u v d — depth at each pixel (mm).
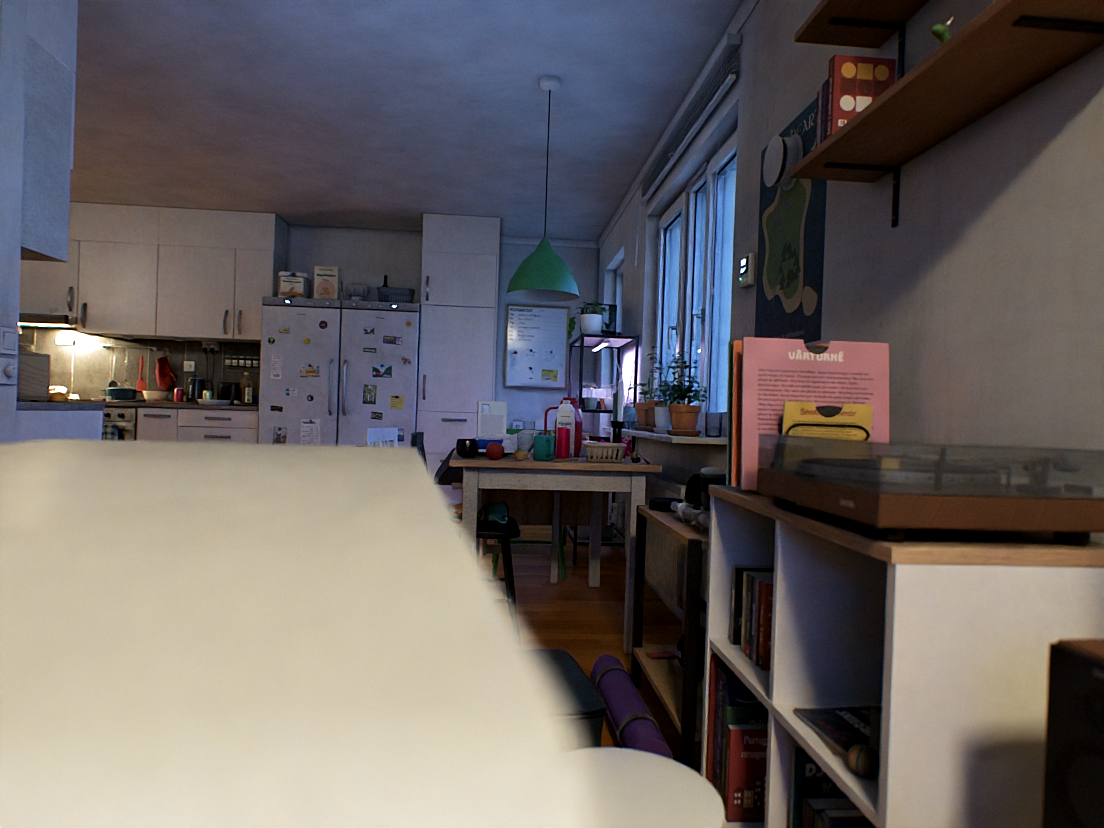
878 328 1643
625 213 5035
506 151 4178
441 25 2834
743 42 2647
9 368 2310
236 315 5689
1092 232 1058
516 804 88
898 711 892
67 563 187
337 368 5460
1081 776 666
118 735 93
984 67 1127
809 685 1272
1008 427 1217
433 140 4046
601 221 5613
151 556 199
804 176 1655
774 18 2348
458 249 5577
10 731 92
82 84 3480
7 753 88
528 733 99
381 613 151
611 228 5606
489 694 110
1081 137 1084
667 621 3189
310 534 241
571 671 1851
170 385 5944
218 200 5396
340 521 270
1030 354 1173
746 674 1410
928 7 1490
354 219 5807
